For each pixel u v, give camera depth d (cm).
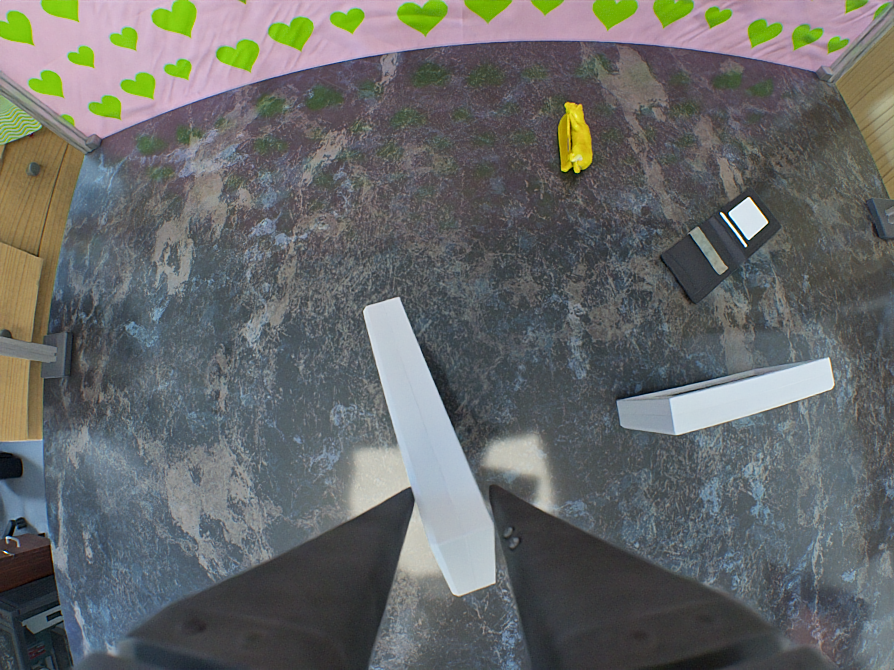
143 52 33.5
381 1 34.8
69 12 24.5
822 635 26.1
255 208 39.5
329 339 36.1
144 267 39.5
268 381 35.8
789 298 33.6
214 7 30.9
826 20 30.0
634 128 38.3
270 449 34.6
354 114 40.9
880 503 28.2
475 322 35.5
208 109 43.4
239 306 37.5
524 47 41.5
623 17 37.0
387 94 41.2
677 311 34.4
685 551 30.1
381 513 12.2
